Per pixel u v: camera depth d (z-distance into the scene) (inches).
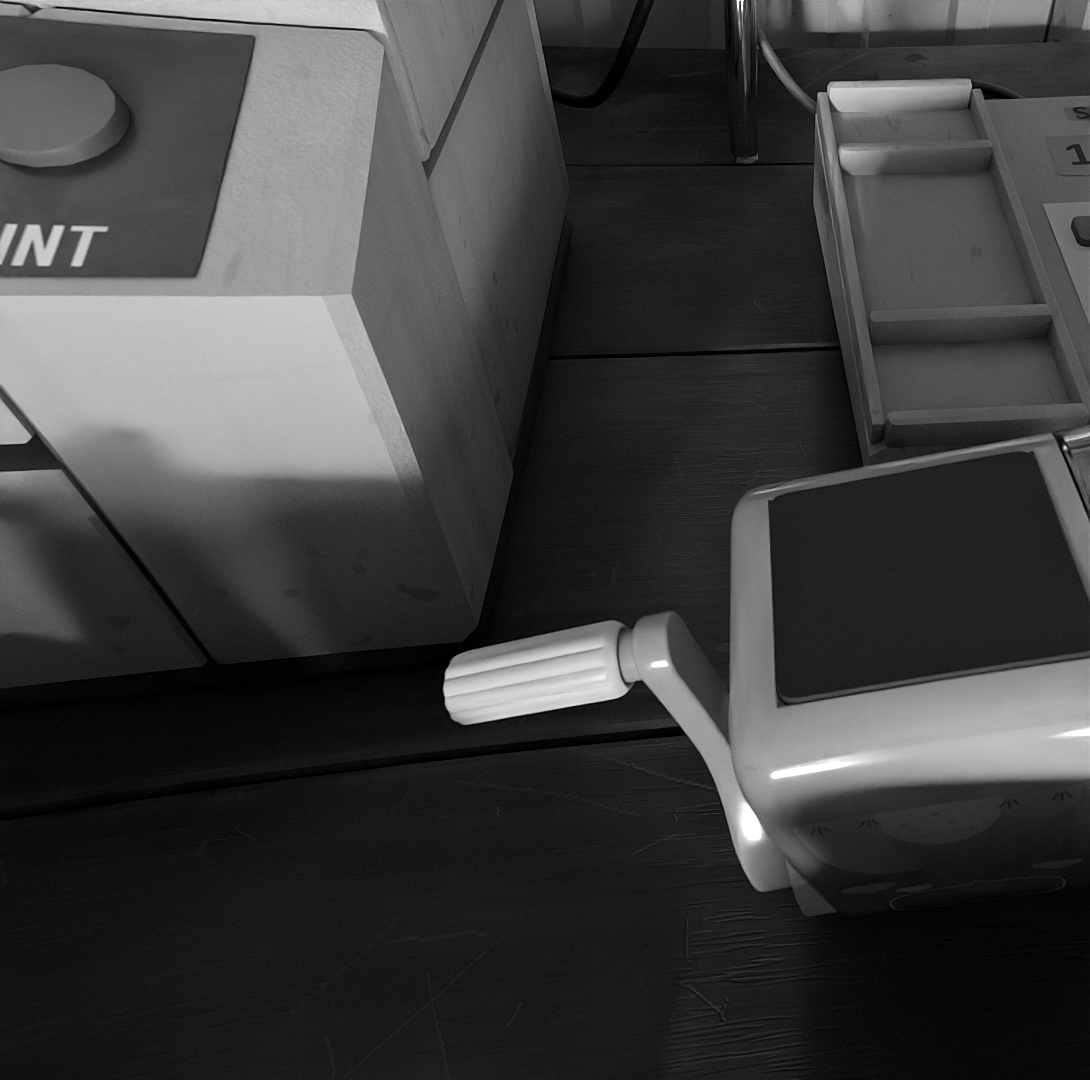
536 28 12.42
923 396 10.34
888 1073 6.51
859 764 4.69
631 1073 6.48
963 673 4.76
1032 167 13.24
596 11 21.92
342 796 7.83
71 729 8.32
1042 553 5.18
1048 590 5.00
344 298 5.87
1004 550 5.25
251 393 6.20
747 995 6.80
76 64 6.46
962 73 20.11
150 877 7.43
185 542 7.04
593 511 10.21
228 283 5.77
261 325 5.87
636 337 12.68
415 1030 6.67
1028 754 4.65
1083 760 4.67
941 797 4.81
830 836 5.04
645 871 7.38
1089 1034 6.72
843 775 4.71
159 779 7.98
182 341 5.91
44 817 7.80
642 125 17.77
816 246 14.64
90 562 7.08
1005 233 12.27
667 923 7.12
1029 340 10.99
